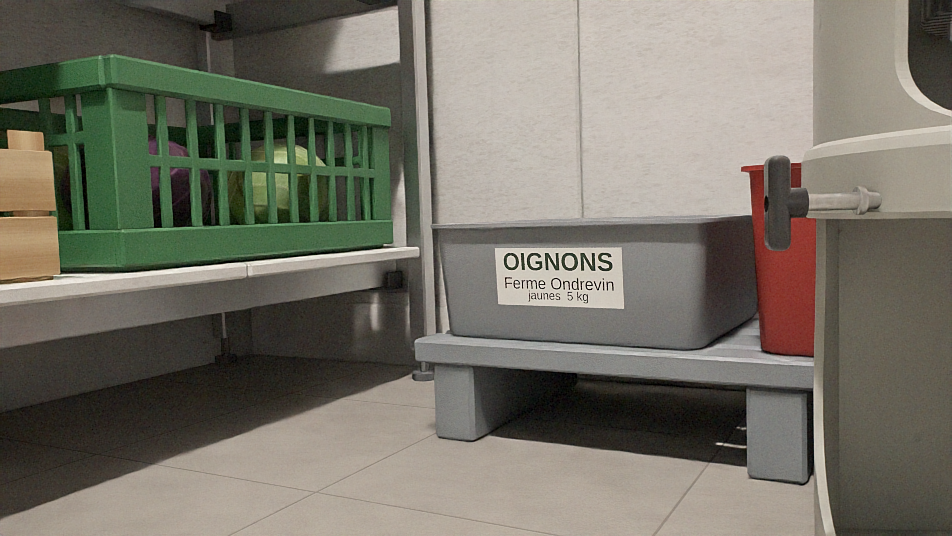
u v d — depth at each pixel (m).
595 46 1.116
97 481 0.764
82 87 0.736
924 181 0.341
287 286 0.975
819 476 0.444
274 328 1.428
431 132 1.254
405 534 0.611
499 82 1.191
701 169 1.059
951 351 0.487
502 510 0.654
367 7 1.175
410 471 0.761
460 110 1.226
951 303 0.485
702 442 0.826
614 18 1.100
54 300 0.712
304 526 0.634
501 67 1.187
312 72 1.358
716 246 0.761
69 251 0.766
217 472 0.778
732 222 0.811
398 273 1.173
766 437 0.702
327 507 0.674
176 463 0.812
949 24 0.421
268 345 1.438
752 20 1.015
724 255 0.792
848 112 0.387
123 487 0.744
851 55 0.383
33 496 0.729
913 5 0.475
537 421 0.927
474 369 0.846
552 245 0.797
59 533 0.639
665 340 0.752
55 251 0.680
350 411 1.004
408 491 0.706
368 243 1.084
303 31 1.360
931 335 0.487
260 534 0.621
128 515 0.672
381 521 0.639
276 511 0.669
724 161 1.044
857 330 0.491
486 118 1.206
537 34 1.156
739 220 0.838
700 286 0.735
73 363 1.151
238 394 1.124
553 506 0.659
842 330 0.492
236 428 0.940
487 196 1.215
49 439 0.921
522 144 1.181
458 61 1.221
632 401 1.010
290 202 0.948
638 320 0.763
